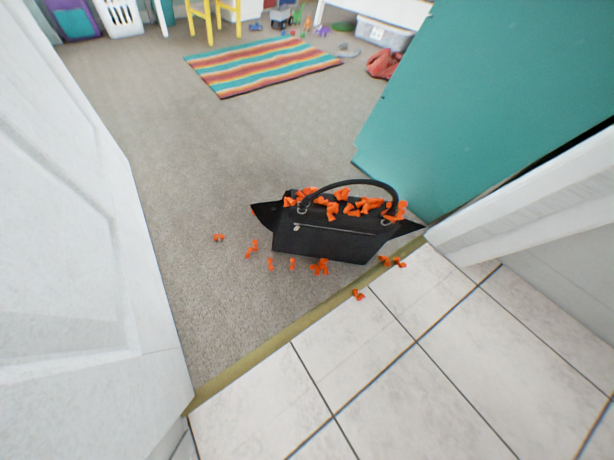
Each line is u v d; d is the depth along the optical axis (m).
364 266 0.627
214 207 0.756
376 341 0.519
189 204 0.765
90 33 1.688
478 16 0.429
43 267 0.205
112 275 0.337
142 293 0.414
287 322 0.544
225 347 0.515
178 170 0.865
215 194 0.791
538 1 0.366
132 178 0.810
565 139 0.400
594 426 0.433
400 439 0.423
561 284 0.537
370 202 0.465
